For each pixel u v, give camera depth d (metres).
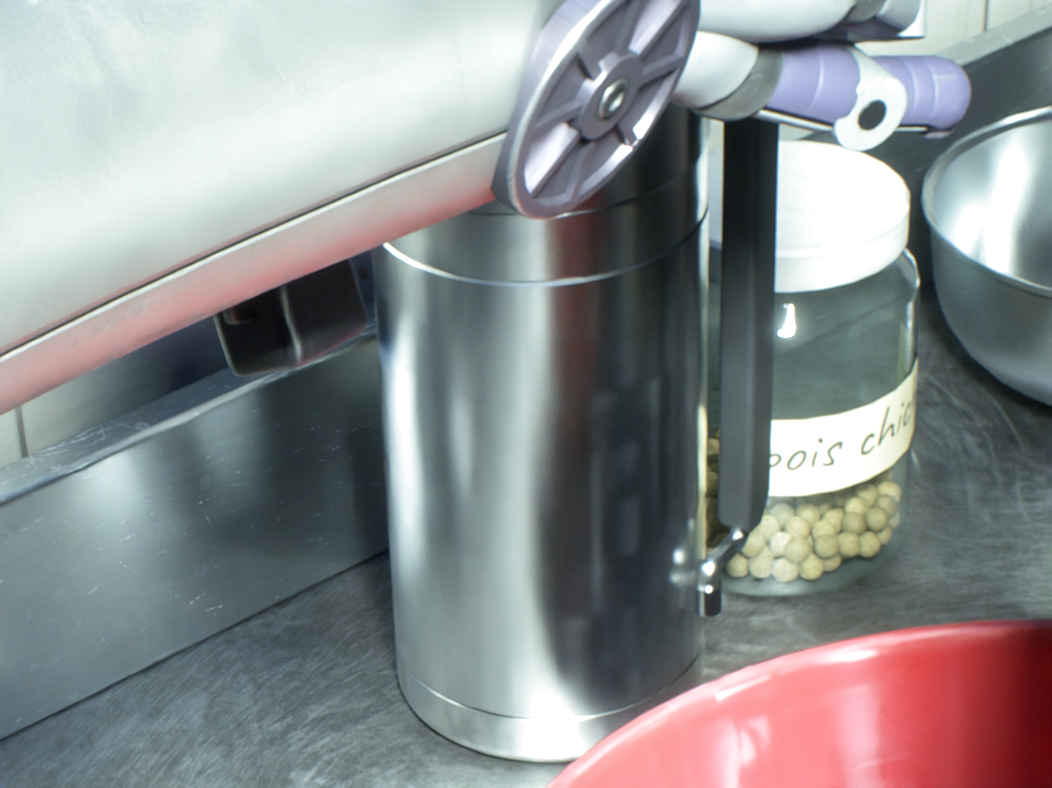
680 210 0.833
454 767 0.931
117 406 0.973
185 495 0.966
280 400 0.974
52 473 0.931
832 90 0.639
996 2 1.155
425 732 0.947
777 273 0.923
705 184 0.849
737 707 0.707
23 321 0.366
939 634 0.714
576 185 0.451
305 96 0.393
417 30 0.406
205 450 0.963
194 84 0.380
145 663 0.987
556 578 0.882
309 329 0.538
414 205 0.425
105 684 0.980
